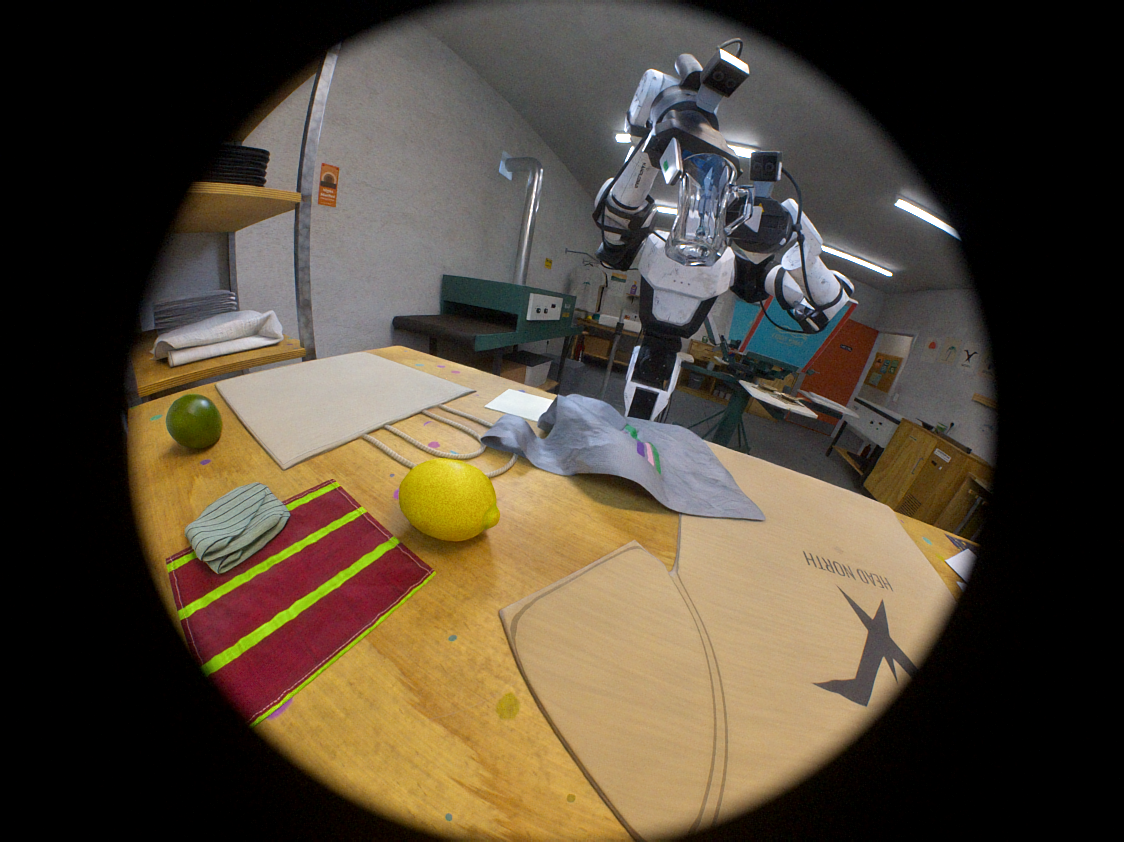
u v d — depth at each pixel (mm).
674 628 196
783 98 984
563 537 275
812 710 129
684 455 456
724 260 674
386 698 123
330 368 554
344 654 137
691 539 296
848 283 453
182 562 132
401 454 345
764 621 204
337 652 136
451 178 1632
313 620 148
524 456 388
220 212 419
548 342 4065
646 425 565
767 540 306
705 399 4529
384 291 1559
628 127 350
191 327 484
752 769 100
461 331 1484
